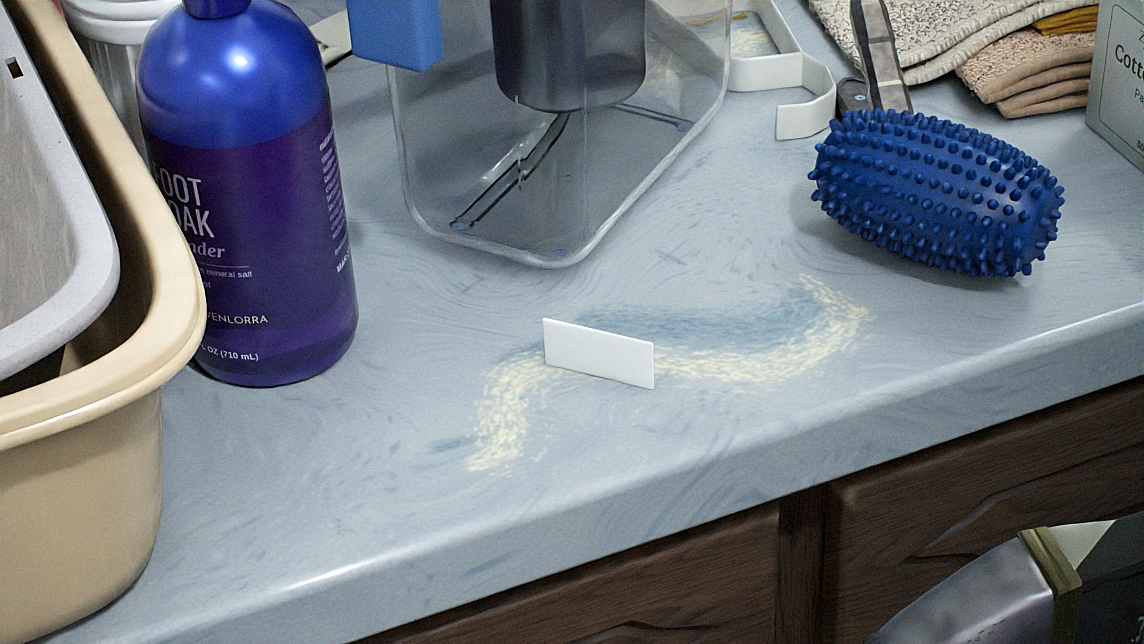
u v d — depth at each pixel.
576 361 0.824
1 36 0.810
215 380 0.835
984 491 0.884
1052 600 0.620
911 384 0.814
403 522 0.758
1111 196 0.919
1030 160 0.843
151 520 0.717
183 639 0.722
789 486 0.814
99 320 0.814
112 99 0.880
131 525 0.701
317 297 0.810
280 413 0.815
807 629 0.920
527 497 0.766
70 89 0.787
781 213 0.920
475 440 0.796
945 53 1.005
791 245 0.898
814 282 0.874
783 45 1.033
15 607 0.687
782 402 0.807
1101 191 0.923
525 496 0.767
